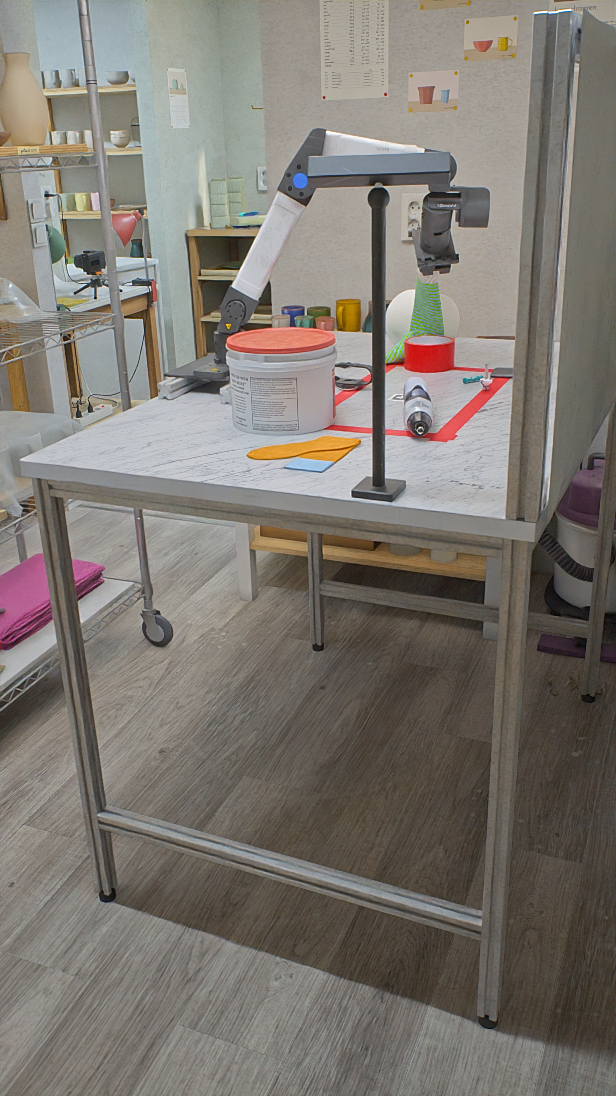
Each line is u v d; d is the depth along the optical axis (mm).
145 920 1832
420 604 2568
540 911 1819
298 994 1663
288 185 1734
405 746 2320
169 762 2294
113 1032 1605
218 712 2485
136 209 5984
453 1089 1489
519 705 1350
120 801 2164
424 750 2303
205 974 1709
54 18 5945
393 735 2364
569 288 1126
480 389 1825
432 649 2748
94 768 1770
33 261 3508
